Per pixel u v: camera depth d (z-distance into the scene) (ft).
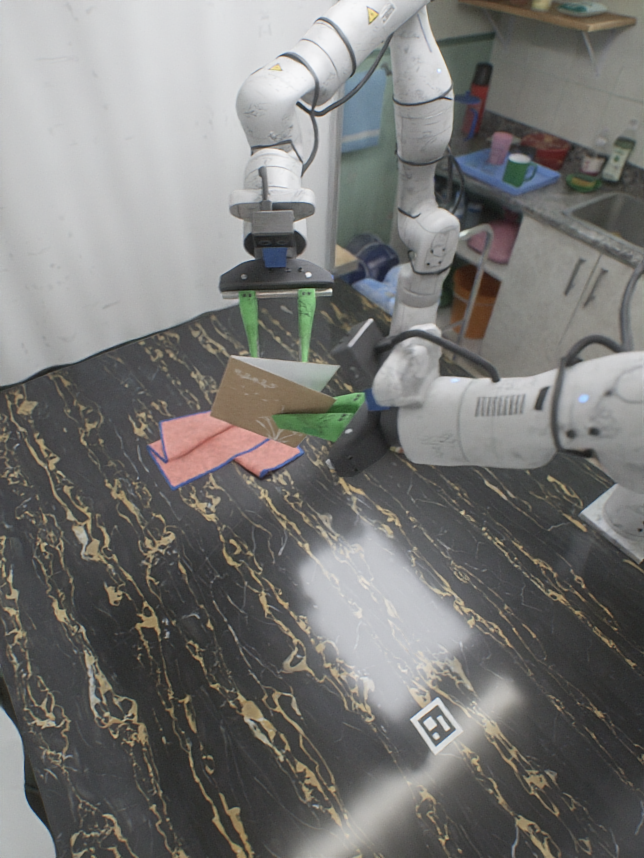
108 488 3.051
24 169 2.879
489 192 6.366
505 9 6.032
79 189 3.136
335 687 2.353
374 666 2.420
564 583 2.733
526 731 2.256
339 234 7.740
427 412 1.328
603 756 2.201
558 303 6.319
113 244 3.459
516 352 7.176
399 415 1.381
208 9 2.930
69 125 2.904
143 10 2.764
